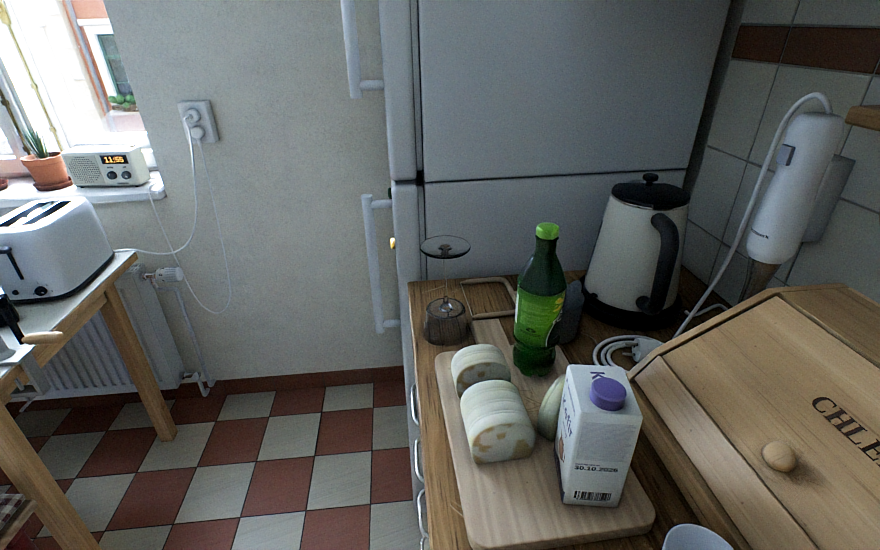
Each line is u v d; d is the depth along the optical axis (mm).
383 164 1464
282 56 1286
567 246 949
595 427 418
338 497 1455
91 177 1424
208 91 1313
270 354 1793
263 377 1838
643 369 594
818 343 483
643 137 848
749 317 549
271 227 1535
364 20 1261
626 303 756
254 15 1231
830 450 412
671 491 508
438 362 680
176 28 1229
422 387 660
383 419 1732
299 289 1662
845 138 600
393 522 1378
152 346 1591
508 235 923
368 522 1380
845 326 489
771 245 562
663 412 538
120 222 1478
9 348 940
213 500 1456
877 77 556
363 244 1597
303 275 1635
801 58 655
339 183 1482
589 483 457
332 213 1530
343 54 1298
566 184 880
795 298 539
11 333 1019
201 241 1536
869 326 488
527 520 465
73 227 1166
